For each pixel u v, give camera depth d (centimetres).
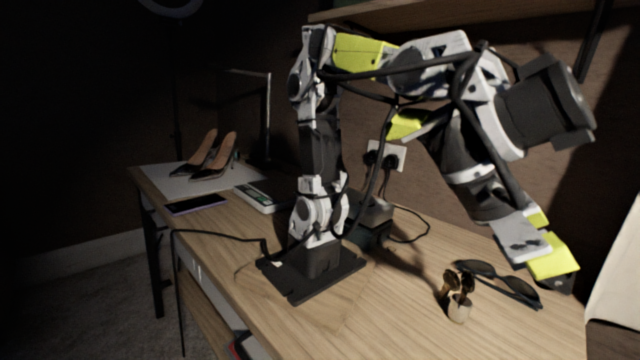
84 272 145.4
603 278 44.9
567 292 23.8
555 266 19.1
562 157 57.6
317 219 41.8
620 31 49.0
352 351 34.6
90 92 129.3
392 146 86.0
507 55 61.6
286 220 68.6
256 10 128.0
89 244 145.8
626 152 50.9
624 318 49.3
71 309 121.8
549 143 58.8
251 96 143.7
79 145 131.9
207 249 53.4
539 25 56.8
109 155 141.8
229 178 95.2
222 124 174.8
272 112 132.2
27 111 116.3
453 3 53.4
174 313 124.7
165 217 65.9
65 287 134.0
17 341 105.2
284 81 121.5
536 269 19.6
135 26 134.5
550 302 47.1
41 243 132.0
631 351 54.8
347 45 30.7
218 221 64.9
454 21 64.4
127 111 142.1
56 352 102.4
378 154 27.7
